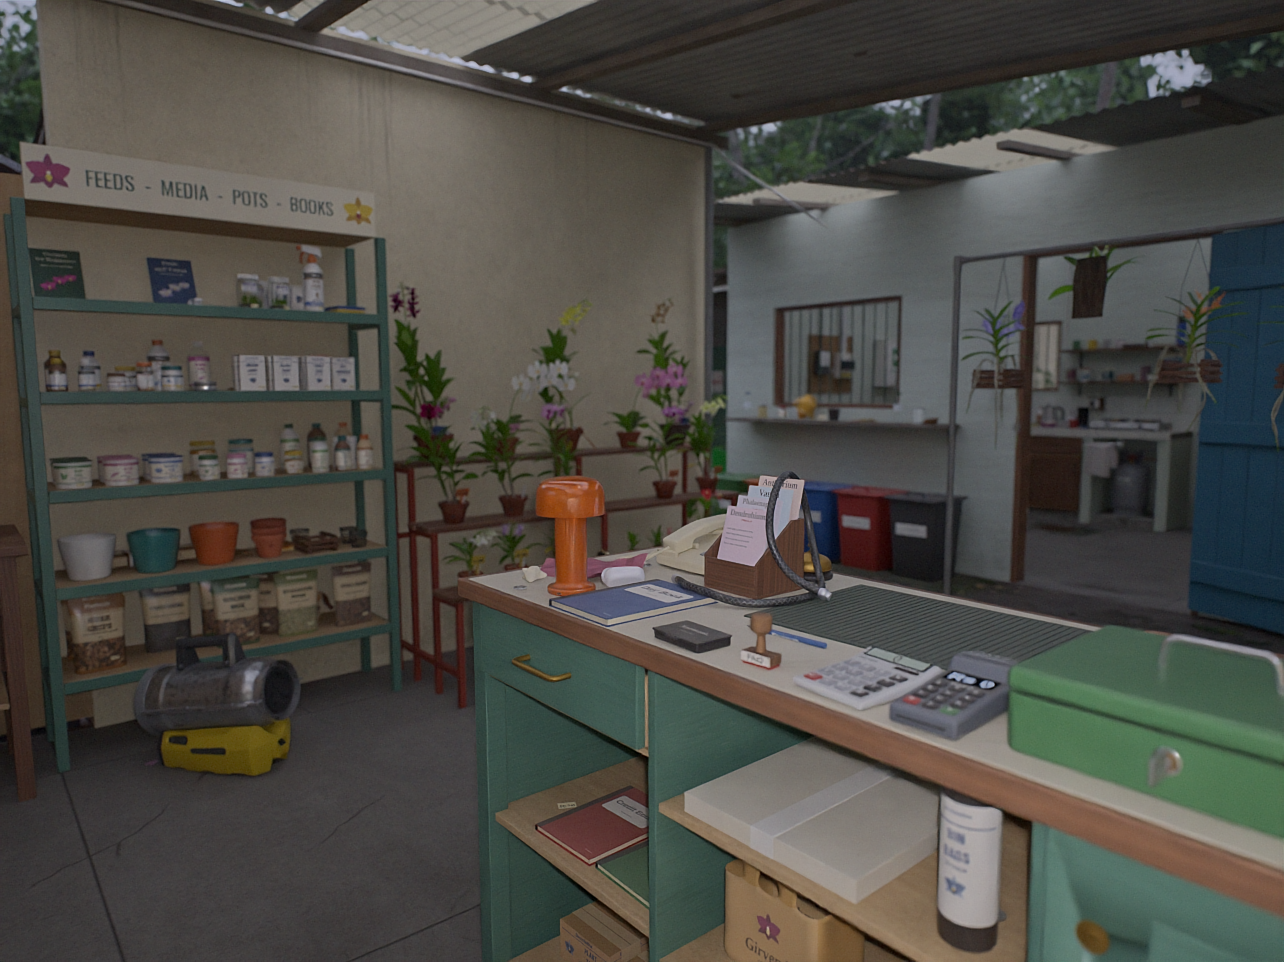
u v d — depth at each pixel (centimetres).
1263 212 433.9
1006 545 552.2
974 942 93.1
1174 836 69.8
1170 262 763.1
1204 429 455.2
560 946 176.3
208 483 305.0
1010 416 543.9
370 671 383.0
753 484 660.6
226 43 330.5
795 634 126.9
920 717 90.3
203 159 328.6
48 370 277.0
